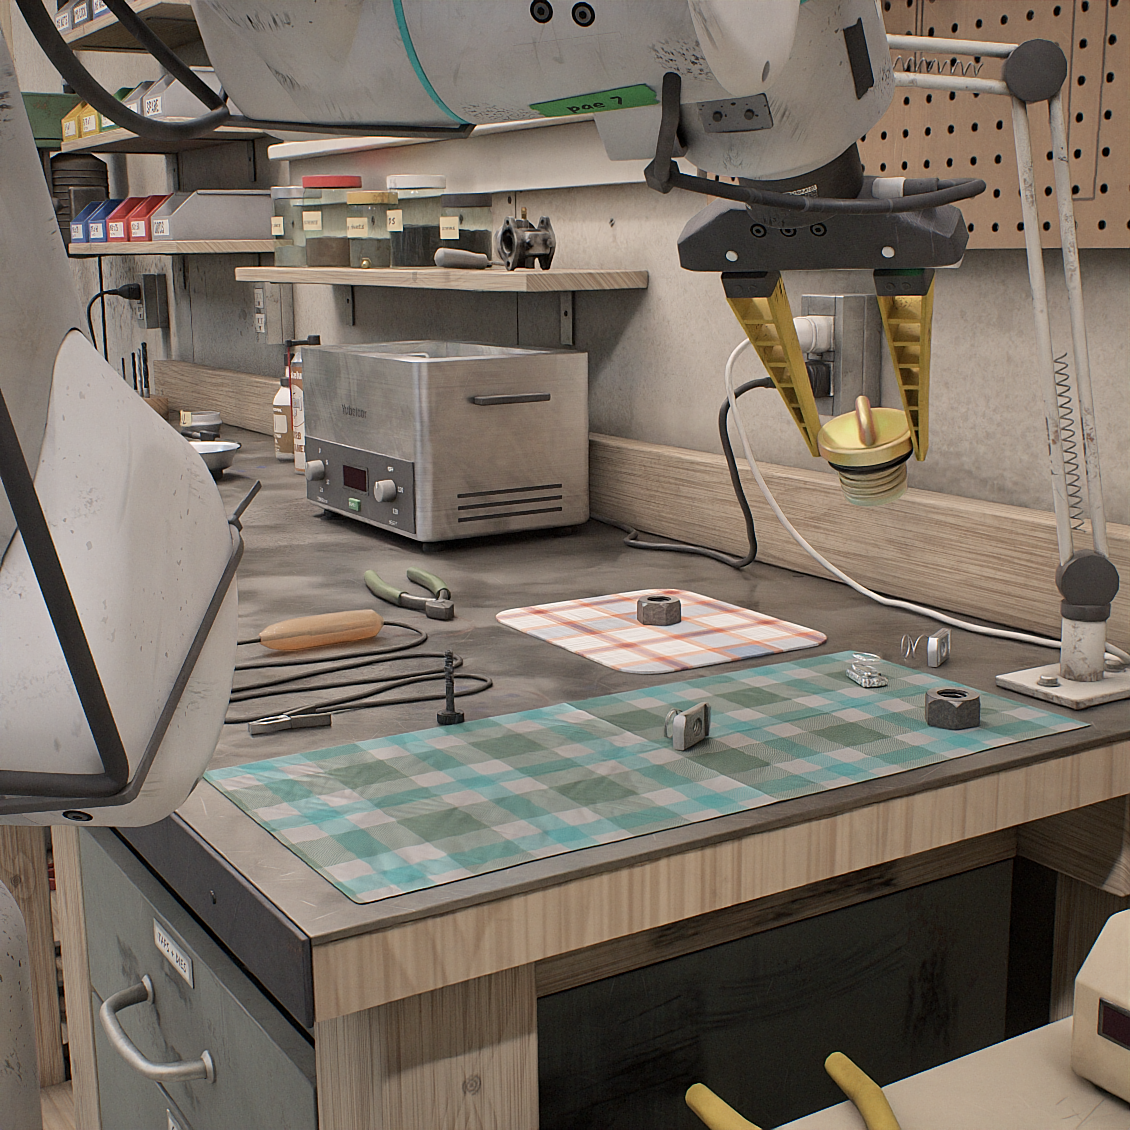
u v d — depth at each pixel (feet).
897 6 4.181
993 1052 2.837
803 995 3.387
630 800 2.808
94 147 8.896
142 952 3.701
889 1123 2.525
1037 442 4.057
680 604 4.085
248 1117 3.142
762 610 4.258
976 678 3.573
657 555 5.025
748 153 2.152
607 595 4.428
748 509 4.496
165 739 1.464
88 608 1.334
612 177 5.467
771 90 2.073
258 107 1.966
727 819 2.720
